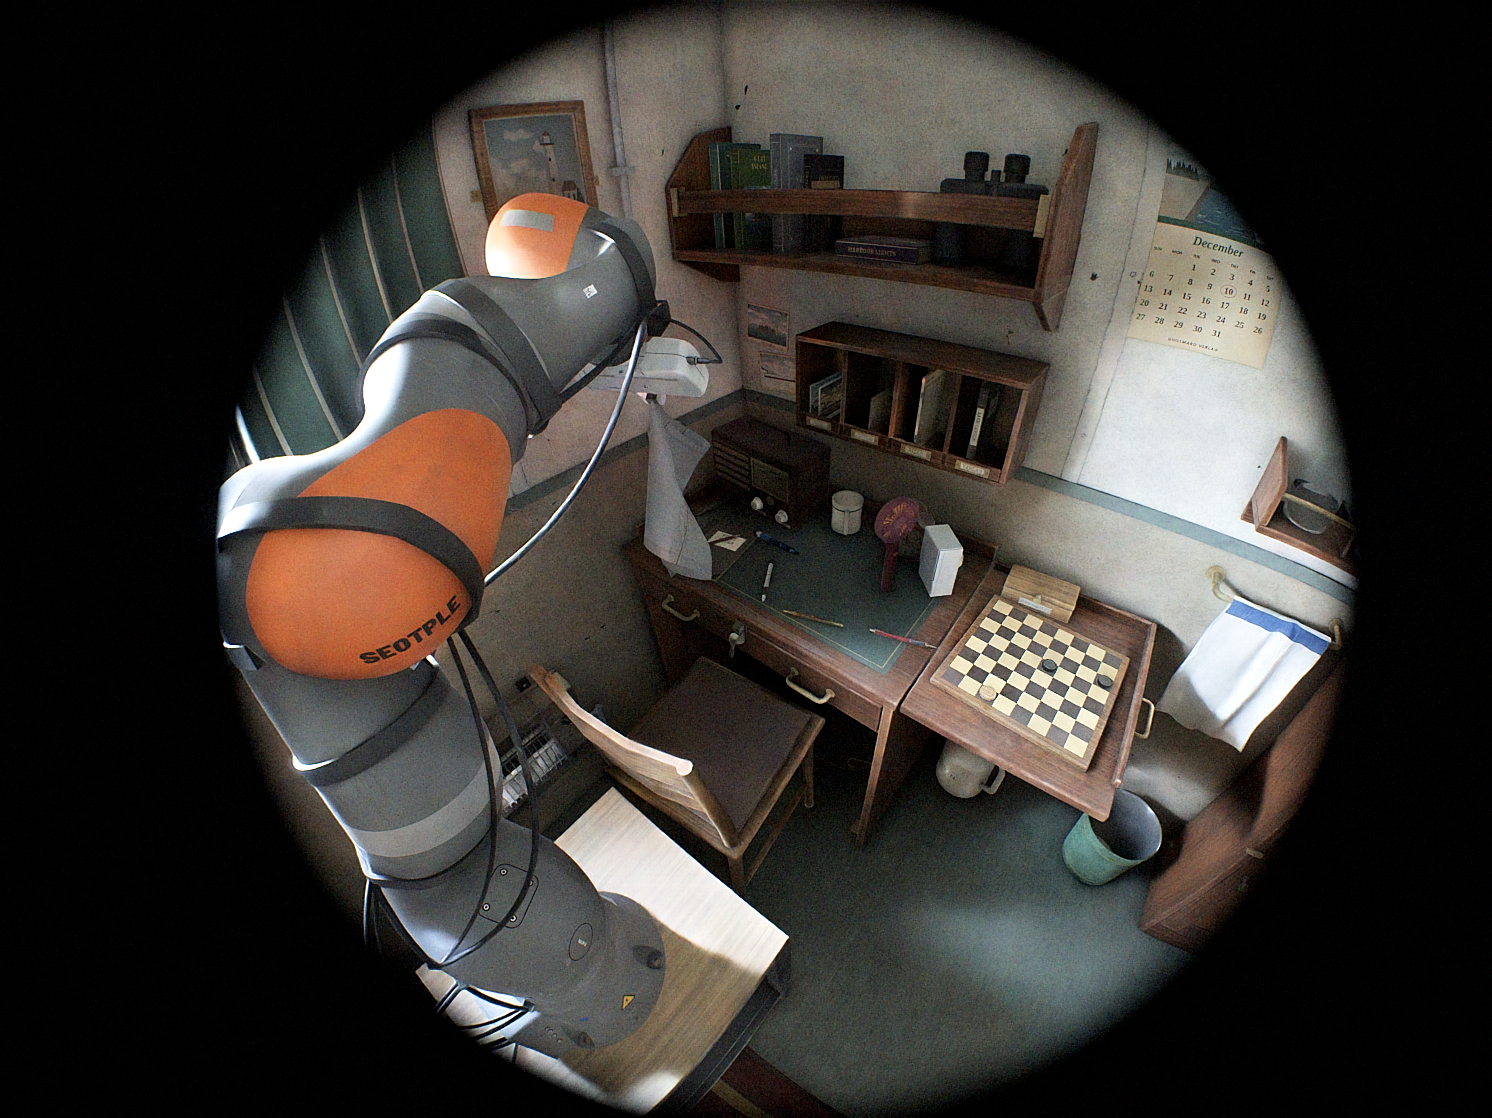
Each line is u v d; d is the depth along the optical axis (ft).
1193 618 3.180
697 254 3.341
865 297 3.492
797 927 4.047
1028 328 2.947
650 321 2.175
